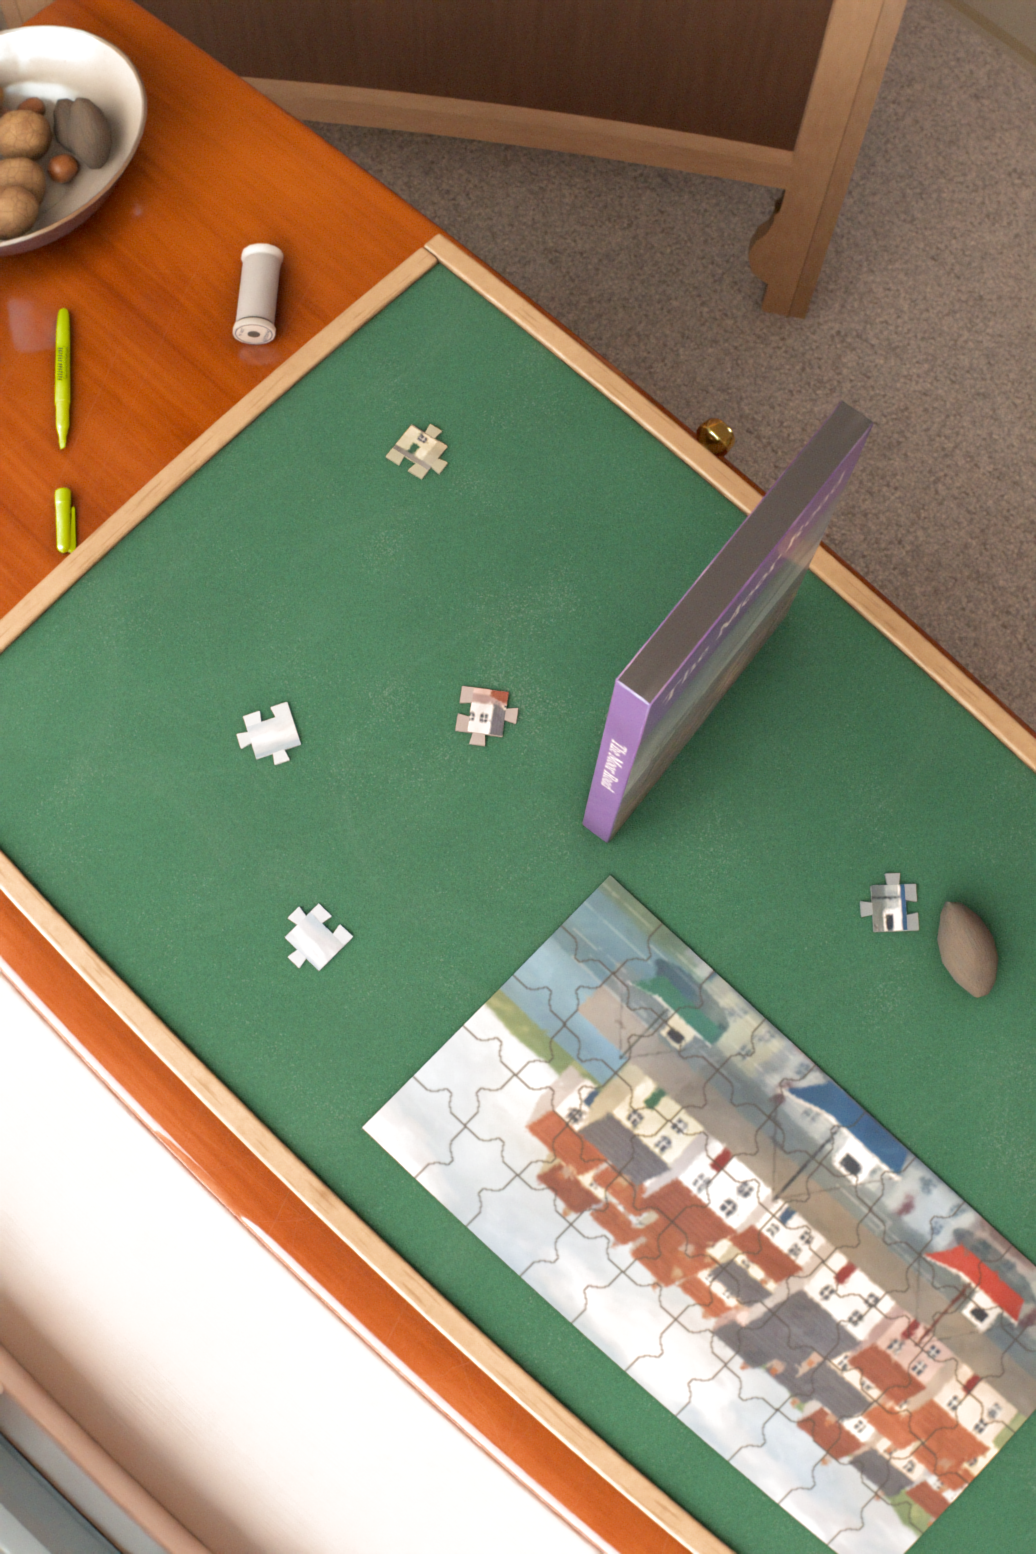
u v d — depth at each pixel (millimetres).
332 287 866
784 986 719
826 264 1704
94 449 837
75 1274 838
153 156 889
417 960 718
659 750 666
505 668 755
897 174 1742
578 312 1678
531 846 733
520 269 1692
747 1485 658
